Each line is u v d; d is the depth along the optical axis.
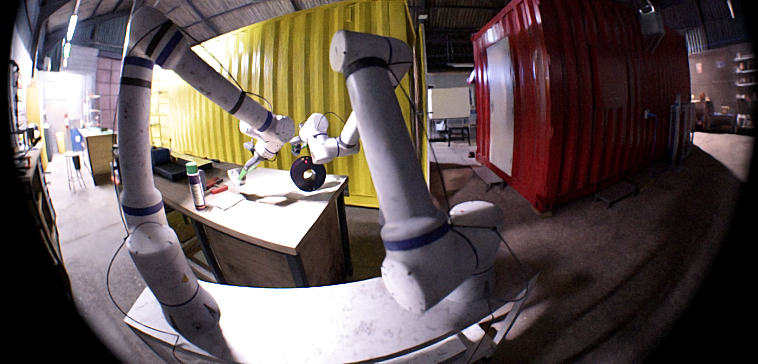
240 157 2.844
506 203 2.193
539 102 1.918
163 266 0.179
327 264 0.958
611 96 1.558
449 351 0.398
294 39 2.655
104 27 3.341
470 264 0.345
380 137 0.452
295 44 2.648
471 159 4.304
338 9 2.475
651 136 1.470
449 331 0.288
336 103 2.469
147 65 0.346
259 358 0.156
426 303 0.264
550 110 1.705
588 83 1.652
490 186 2.788
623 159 1.562
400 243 0.351
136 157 0.290
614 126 1.581
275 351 0.195
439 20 7.873
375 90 0.495
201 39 8.104
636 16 1.547
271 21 2.723
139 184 0.280
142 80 0.329
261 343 0.205
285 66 2.636
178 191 0.752
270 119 0.669
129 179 0.255
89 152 0.989
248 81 2.815
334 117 2.492
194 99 3.245
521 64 2.307
